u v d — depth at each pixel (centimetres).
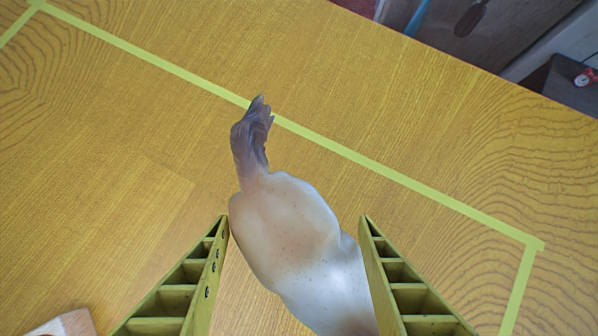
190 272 12.7
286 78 46.1
